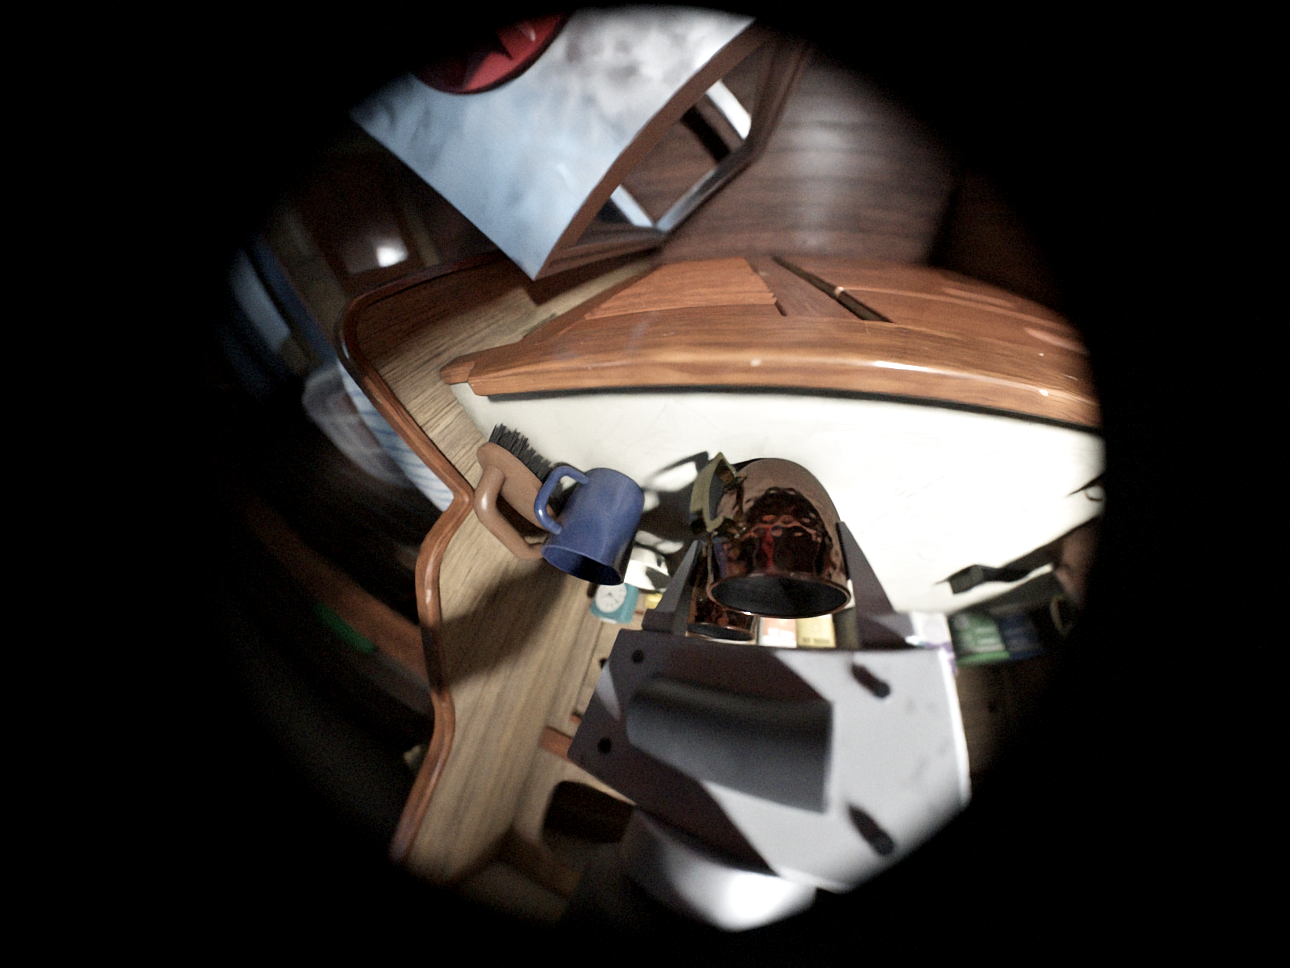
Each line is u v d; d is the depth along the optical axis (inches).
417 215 27.39
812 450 6.49
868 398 4.96
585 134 5.21
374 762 11.45
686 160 20.01
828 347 3.77
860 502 7.31
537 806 11.26
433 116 4.59
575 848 11.94
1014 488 4.75
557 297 13.86
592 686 17.34
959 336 3.69
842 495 7.33
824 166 16.68
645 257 27.87
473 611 10.07
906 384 3.37
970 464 4.96
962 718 9.27
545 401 7.83
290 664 14.48
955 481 5.50
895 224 17.86
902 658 2.08
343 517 25.62
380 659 18.94
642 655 4.09
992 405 2.90
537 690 14.42
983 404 2.99
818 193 18.82
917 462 5.60
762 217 22.47
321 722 11.33
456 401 8.89
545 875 8.00
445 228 29.48
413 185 24.25
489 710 10.43
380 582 23.12
